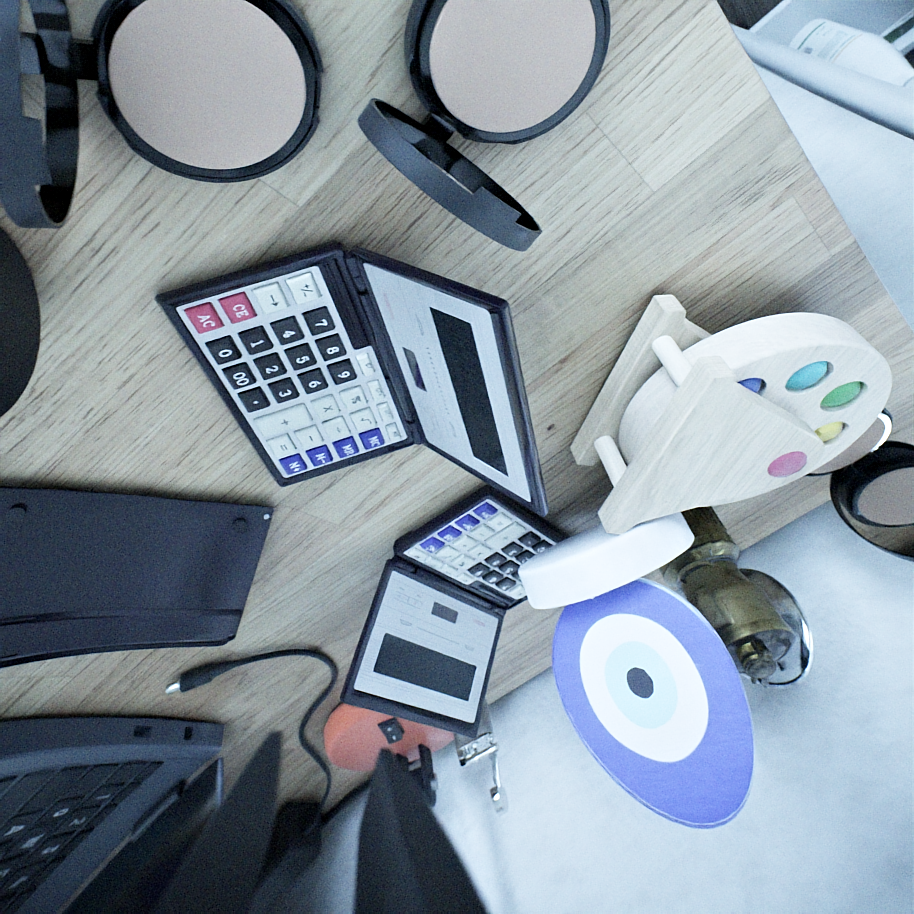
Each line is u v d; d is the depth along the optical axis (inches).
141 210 9.22
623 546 13.08
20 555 11.85
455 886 2.76
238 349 10.72
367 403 12.17
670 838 19.14
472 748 18.38
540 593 13.77
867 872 17.10
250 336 10.47
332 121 9.02
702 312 13.14
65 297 9.79
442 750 24.58
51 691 16.05
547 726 22.38
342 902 24.99
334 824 26.43
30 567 11.95
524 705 23.26
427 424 12.29
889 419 16.15
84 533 12.19
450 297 8.81
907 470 16.73
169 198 9.20
